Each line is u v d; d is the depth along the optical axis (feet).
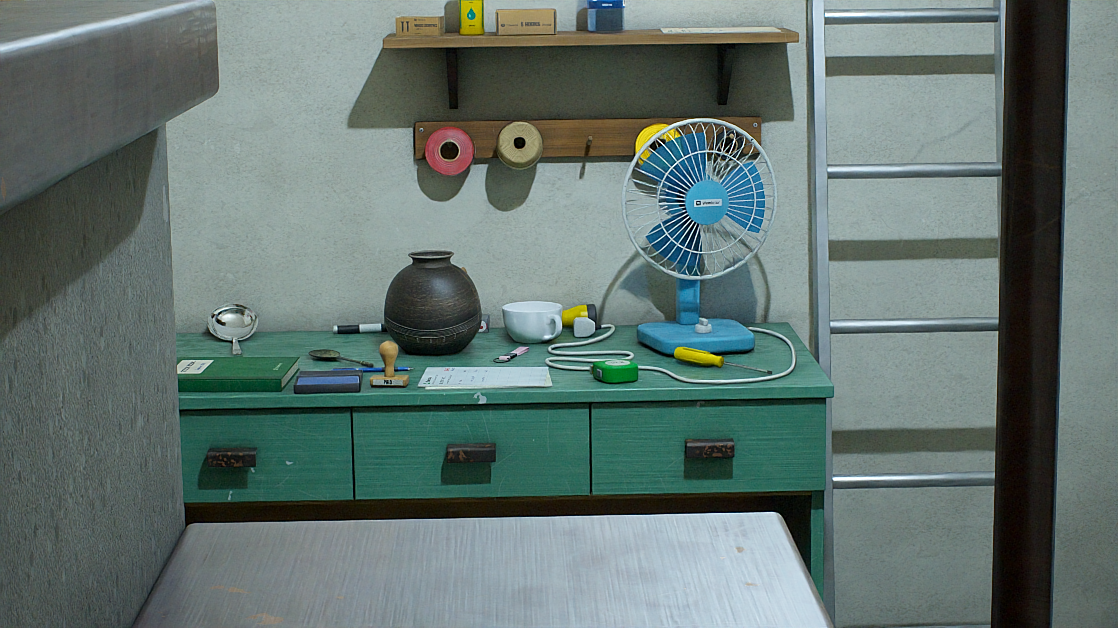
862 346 13.247
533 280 13.123
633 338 12.733
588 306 12.992
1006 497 2.385
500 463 11.419
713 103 12.955
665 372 11.685
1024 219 2.322
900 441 13.363
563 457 11.421
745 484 11.472
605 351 12.252
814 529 11.604
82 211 1.955
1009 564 2.394
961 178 13.074
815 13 12.353
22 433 1.700
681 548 2.384
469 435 11.387
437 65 12.873
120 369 2.131
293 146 12.940
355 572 2.311
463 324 12.195
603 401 11.342
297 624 2.138
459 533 2.456
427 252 12.456
